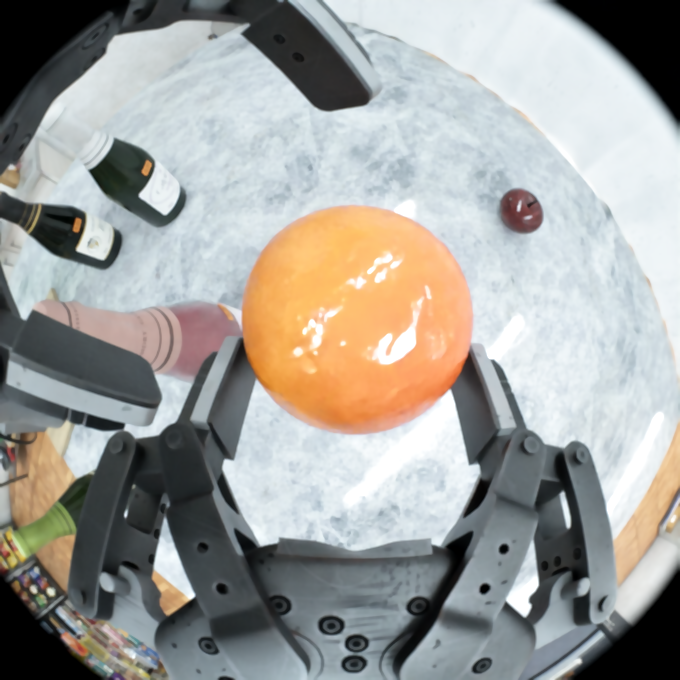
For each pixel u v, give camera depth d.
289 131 0.395
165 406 0.397
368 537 0.389
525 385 0.385
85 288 0.403
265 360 0.073
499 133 0.387
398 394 0.068
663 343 0.372
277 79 0.397
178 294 0.397
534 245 0.385
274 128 0.396
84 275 0.404
